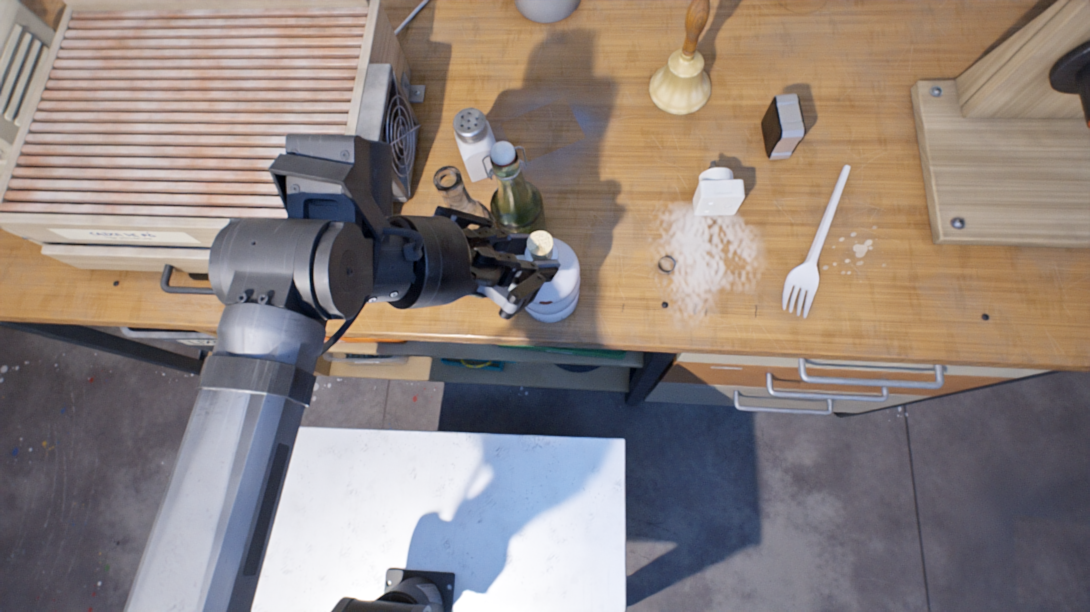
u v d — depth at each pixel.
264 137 0.638
